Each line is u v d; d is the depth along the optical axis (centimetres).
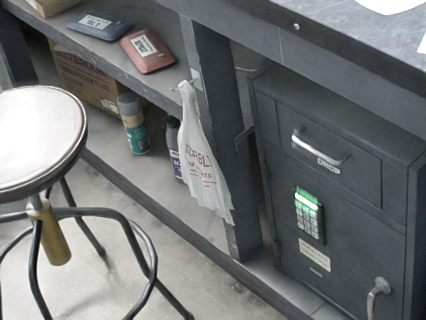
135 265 229.2
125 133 258.0
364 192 156.6
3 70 254.8
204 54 167.2
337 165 158.9
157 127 257.8
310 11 130.0
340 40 125.7
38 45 306.1
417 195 143.8
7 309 223.6
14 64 275.7
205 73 170.0
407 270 159.9
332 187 165.0
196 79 172.0
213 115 177.8
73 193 255.2
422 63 115.8
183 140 184.3
